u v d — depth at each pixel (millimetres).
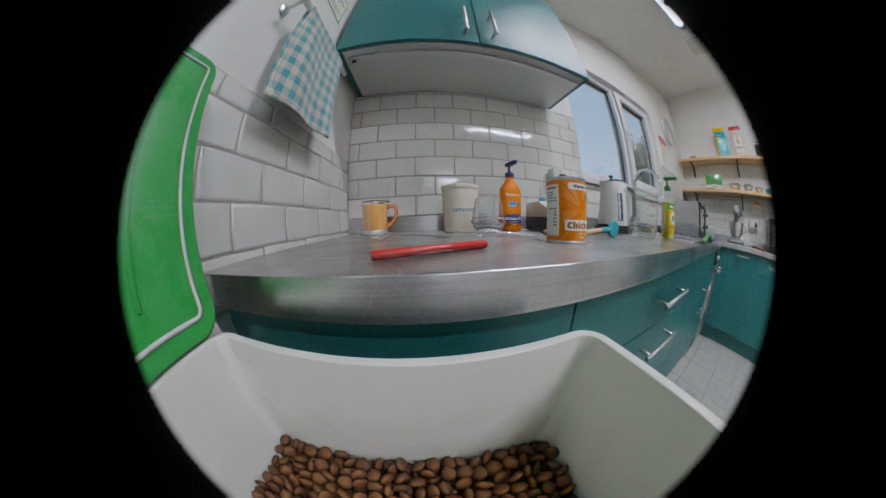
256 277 117
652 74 573
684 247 201
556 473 69
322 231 483
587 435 74
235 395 62
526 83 543
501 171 734
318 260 188
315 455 84
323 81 271
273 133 226
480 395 102
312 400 90
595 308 206
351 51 335
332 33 263
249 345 80
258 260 189
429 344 184
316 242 433
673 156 888
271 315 123
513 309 146
